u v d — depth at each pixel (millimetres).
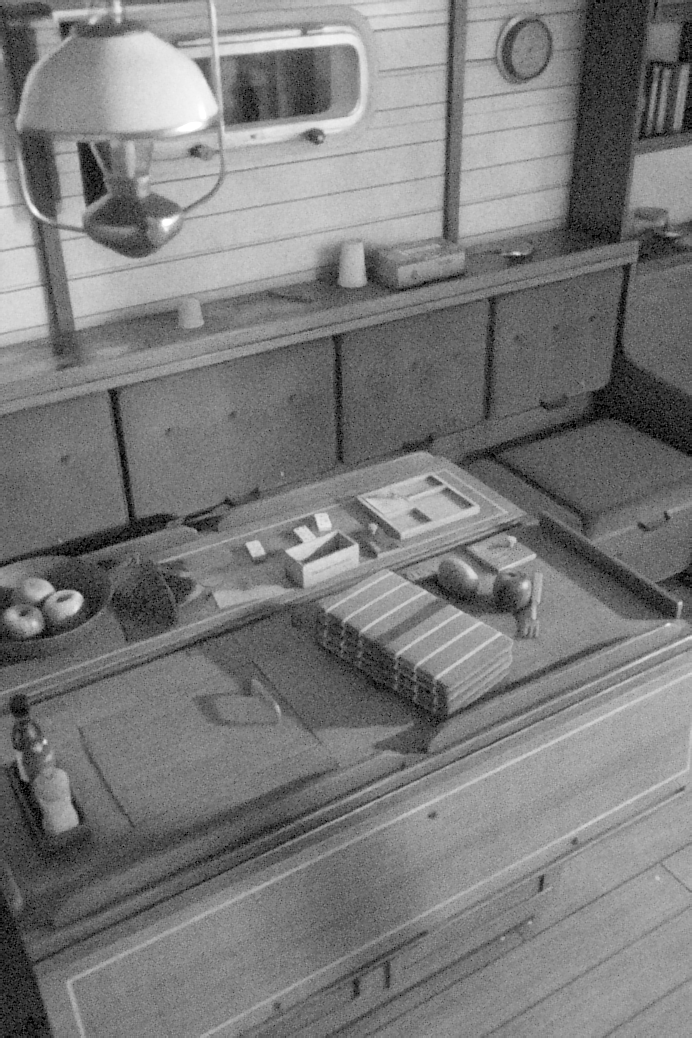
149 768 1518
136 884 1331
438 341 2685
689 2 2756
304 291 2686
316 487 2144
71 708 1630
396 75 2629
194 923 1356
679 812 2367
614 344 3050
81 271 2425
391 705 1626
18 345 2401
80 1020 1312
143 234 1109
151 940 1327
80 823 1421
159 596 1836
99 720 1608
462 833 1582
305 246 2710
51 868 1367
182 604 1842
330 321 2475
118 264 2464
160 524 2490
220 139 1170
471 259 2889
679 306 3139
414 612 1701
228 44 2324
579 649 1736
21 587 1777
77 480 2319
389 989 1894
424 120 2728
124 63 1017
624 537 2836
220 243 2579
